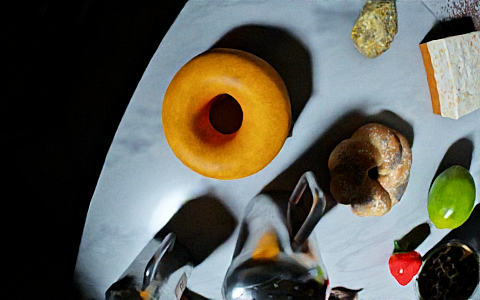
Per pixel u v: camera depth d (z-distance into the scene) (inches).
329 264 8.09
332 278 8.24
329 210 7.55
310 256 4.29
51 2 37.56
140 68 44.41
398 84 5.98
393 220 7.04
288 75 6.82
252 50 6.87
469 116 5.27
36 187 65.92
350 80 6.39
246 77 5.32
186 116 5.97
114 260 11.06
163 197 8.92
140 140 8.52
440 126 5.80
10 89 30.12
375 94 6.28
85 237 11.25
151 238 9.72
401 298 7.76
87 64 47.23
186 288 10.21
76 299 15.39
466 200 4.21
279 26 6.49
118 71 45.72
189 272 8.65
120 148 8.85
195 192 8.52
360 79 6.30
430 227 6.66
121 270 11.18
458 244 5.57
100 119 49.78
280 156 7.49
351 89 6.45
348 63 6.28
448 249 5.98
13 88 30.83
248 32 6.75
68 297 56.72
